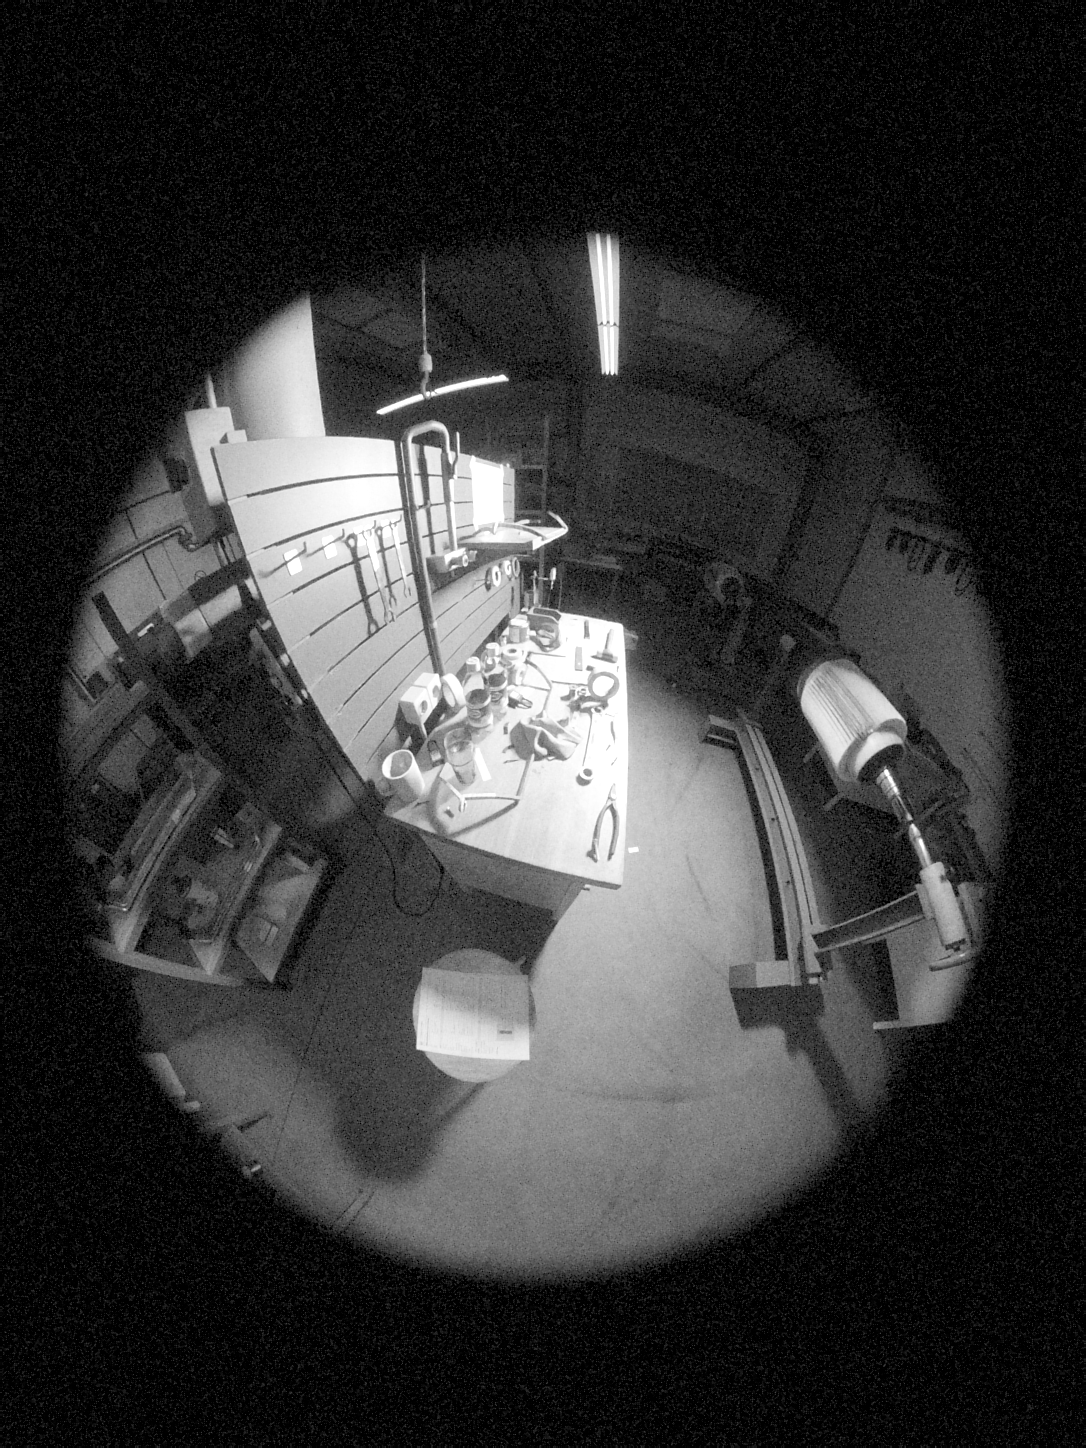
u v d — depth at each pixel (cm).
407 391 257.5
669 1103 56.7
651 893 120.3
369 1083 57.3
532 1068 71.2
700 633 275.9
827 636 189.1
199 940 38.9
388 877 119.6
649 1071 67.5
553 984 94.4
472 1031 46.7
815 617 224.2
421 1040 43.6
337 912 103.7
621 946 104.5
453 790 56.5
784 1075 50.1
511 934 108.0
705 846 135.8
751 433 212.3
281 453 14.6
